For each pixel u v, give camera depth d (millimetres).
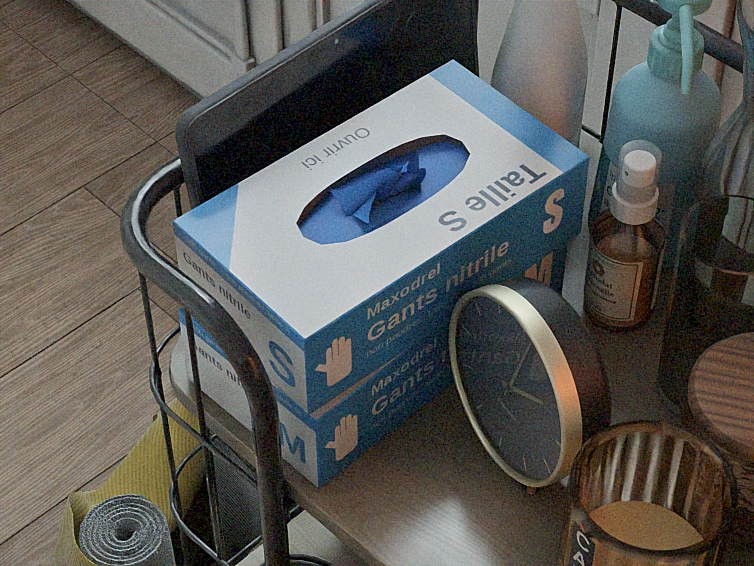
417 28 1072
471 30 1113
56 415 1906
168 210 2131
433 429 1025
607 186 1089
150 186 981
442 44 1098
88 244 2091
